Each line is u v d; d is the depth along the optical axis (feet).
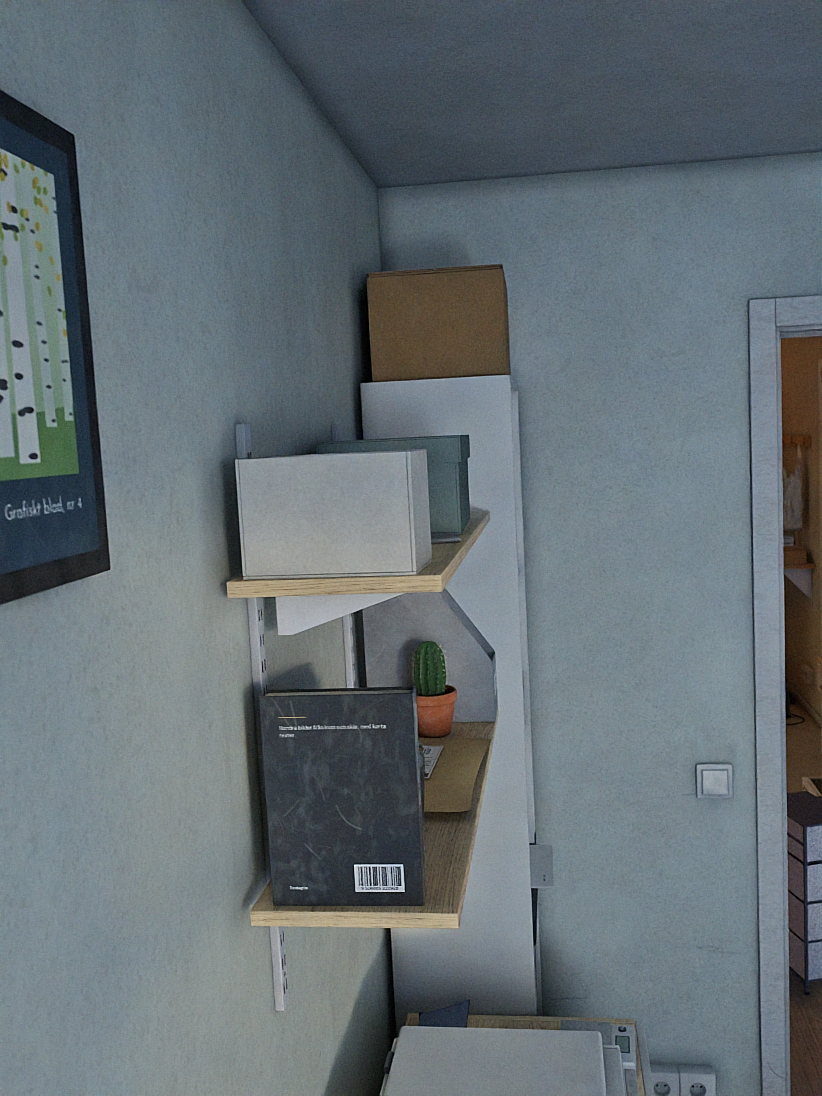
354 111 5.827
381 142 6.468
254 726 4.110
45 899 2.420
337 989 5.394
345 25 4.609
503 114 6.022
